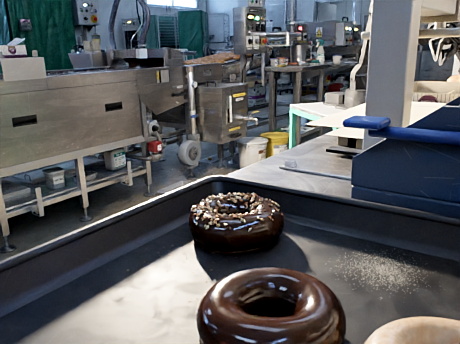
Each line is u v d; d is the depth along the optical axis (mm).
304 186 579
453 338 233
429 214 387
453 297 316
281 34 3759
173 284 344
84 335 286
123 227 409
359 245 400
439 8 612
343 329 253
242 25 3549
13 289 324
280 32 3762
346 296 321
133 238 416
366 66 1844
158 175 3776
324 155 720
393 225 404
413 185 445
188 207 480
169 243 416
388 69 542
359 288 331
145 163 3191
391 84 545
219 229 385
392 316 296
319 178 611
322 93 4337
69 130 2613
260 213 402
